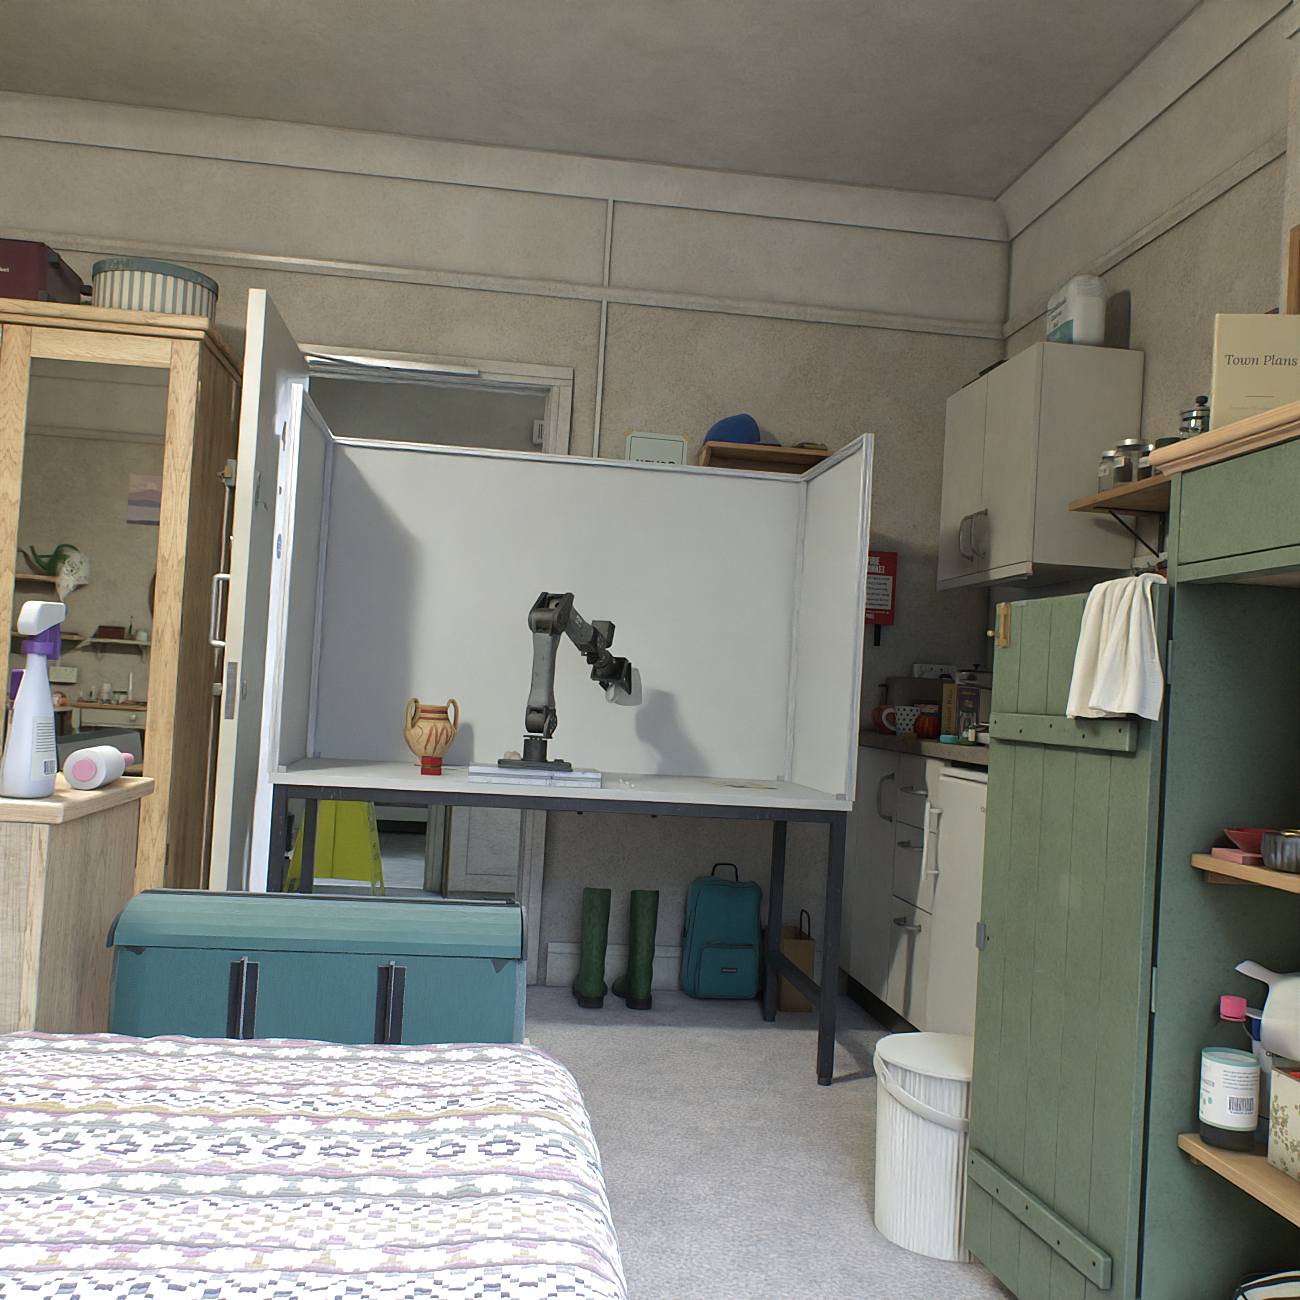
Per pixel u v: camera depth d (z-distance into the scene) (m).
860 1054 3.671
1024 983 2.088
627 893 4.351
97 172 4.182
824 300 4.472
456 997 1.547
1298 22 2.423
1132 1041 1.781
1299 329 1.745
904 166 4.223
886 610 4.438
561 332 4.358
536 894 4.295
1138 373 3.542
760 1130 2.971
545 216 4.358
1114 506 3.344
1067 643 2.021
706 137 4.091
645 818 4.363
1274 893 1.801
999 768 2.220
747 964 4.157
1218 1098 1.712
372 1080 1.268
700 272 4.420
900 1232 2.375
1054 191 4.165
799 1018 4.048
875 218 4.481
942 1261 2.321
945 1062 2.409
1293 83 2.446
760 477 4.037
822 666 3.739
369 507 3.900
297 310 4.252
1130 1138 1.772
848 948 4.189
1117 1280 1.781
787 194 4.416
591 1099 3.125
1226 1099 1.706
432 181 4.309
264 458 3.536
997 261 4.552
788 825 4.423
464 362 4.298
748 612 4.044
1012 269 4.522
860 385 4.483
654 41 3.509
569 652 3.970
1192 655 1.793
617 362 4.379
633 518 4.003
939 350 4.520
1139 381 3.542
